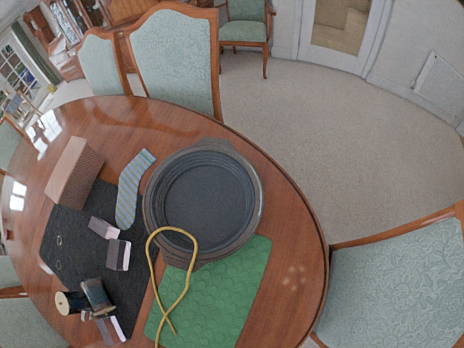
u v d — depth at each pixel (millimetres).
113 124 635
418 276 181
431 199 908
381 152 1190
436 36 537
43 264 413
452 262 111
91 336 301
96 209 479
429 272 157
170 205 450
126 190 487
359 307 300
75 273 393
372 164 1163
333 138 1311
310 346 710
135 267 393
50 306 337
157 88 779
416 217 898
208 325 317
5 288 300
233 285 354
